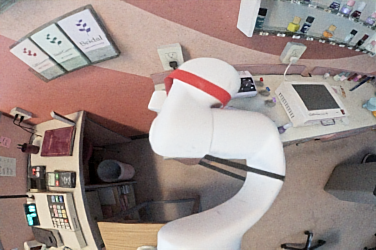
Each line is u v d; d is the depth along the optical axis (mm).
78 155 617
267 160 144
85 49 316
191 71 141
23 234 370
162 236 109
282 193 1178
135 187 1276
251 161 173
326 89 457
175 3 231
